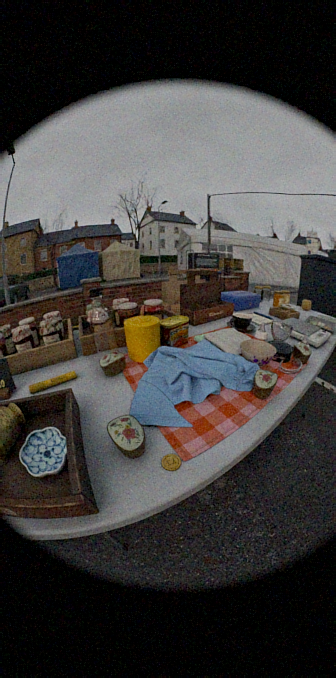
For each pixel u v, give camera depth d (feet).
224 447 0.768
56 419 0.838
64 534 0.273
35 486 0.412
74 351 1.560
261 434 0.824
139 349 1.483
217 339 1.711
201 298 2.719
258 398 1.073
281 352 1.428
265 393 1.021
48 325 1.450
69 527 0.307
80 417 0.916
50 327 1.469
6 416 0.560
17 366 1.209
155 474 0.636
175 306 2.714
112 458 0.694
